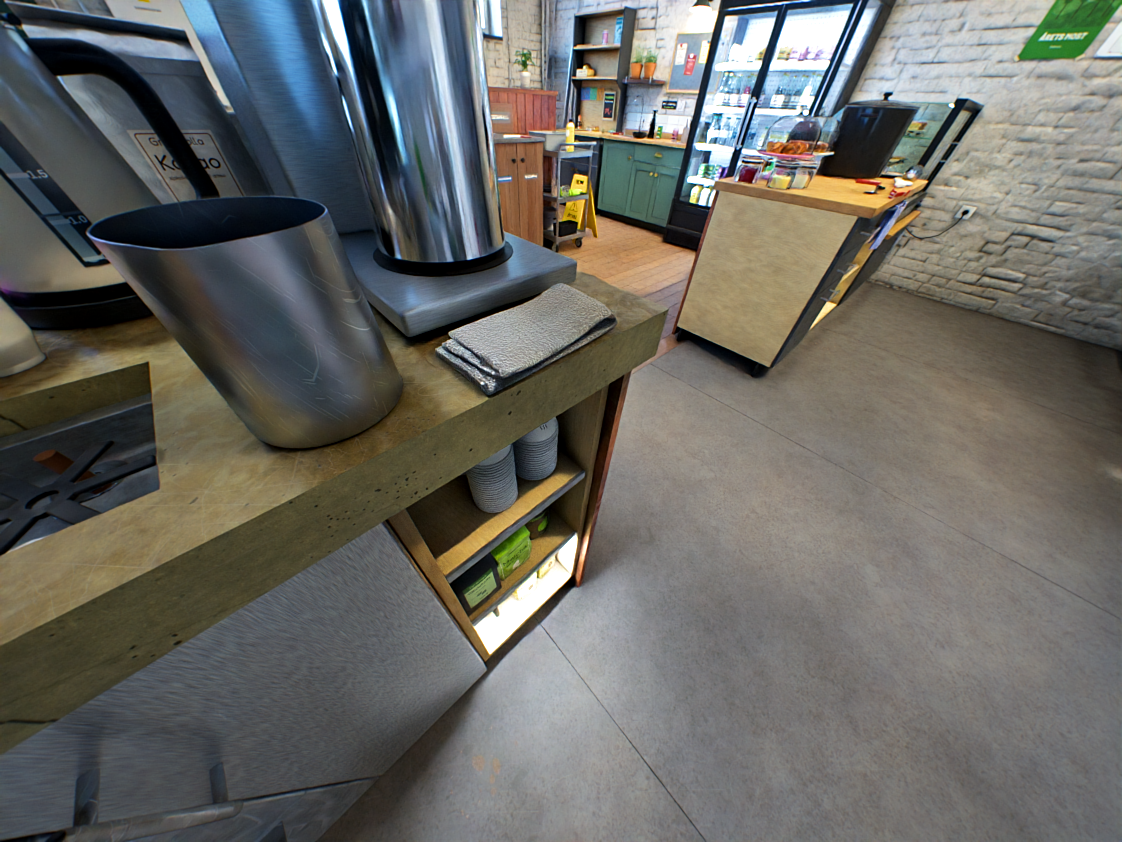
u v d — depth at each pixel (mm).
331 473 215
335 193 414
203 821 278
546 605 1058
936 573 1182
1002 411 1865
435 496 588
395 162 295
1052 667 990
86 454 261
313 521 220
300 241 168
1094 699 938
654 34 3604
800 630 1035
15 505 228
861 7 2199
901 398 1916
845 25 2275
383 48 249
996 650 1016
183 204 191
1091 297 2421
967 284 2819
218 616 210
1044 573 1197
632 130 4204
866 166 1820
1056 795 800
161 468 213
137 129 392
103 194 308
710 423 1701
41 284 306
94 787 223
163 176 422
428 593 421
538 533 791
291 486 207
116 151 327
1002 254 2623
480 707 875
